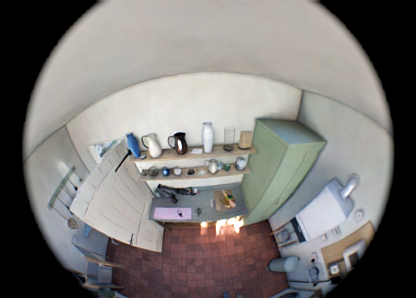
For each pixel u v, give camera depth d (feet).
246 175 4.903
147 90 2.602
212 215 4.330
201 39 0.583
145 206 4.322
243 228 5.777
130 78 1.478
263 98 3.094
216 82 2.744
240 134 3.497
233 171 4.263
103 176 2.188
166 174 4.017
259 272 2.886
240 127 3.698
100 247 2.531
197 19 0.284
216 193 5.356
